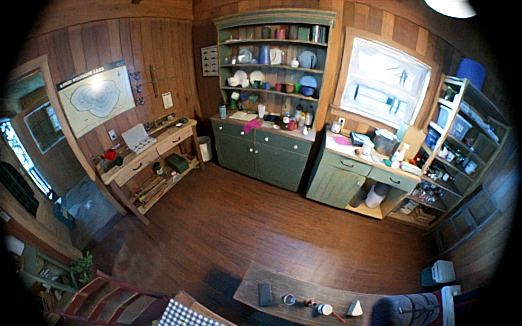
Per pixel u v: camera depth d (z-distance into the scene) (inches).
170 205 64.07
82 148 30.14
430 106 30.19
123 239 44.15
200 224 57.83
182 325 11.88
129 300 13.79
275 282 28.17
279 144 59.01
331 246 50.01
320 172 55.84
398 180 39.63
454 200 28.50
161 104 63.04
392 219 54.64
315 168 63.93
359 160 43.99
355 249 47.16
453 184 29.83
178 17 44.61
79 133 27.56
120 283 12.77
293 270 43.48
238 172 86.09
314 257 47.01
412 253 36.80
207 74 73.17
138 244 44.66
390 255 40.47
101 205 54.90
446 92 21.52
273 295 25.44
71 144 24.74
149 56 44.89
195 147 75.55
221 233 55.34
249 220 61.11
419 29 16.13
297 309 22.08
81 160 30.10
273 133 57.20
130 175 41.91
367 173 45.65
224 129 67.63
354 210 59.44
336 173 52.50
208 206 65.85
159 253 44.10
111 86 34.90
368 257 42.88
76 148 27.18
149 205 54.39
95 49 20.93
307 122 60.00
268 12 34.03
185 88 73.79
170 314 12.95
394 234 48.41
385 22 23.63
